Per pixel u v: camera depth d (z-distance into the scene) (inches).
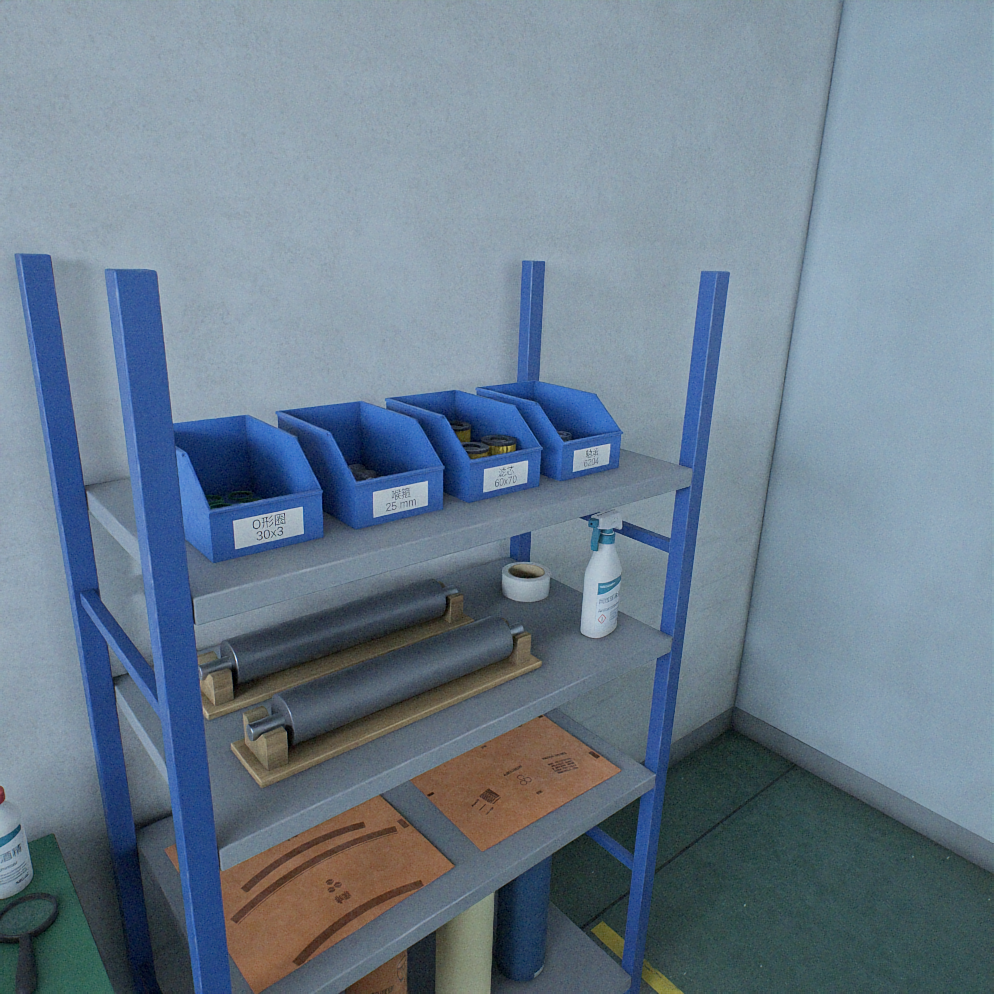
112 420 48.71
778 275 93.31
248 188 50.32
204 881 37.49
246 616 58.64
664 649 59.46
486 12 58.15
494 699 50.78
